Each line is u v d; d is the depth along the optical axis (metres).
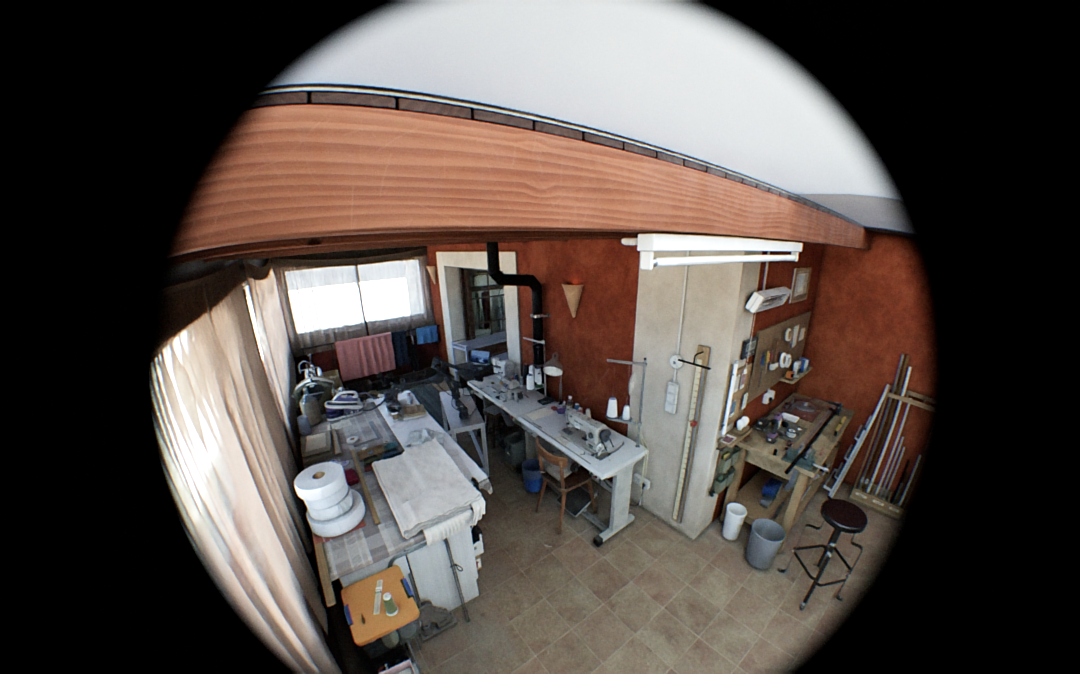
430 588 2.146
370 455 2.675
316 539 1.847
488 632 2.167
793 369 3.188
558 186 0.624
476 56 0.360
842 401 3.291
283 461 1.938
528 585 2.523
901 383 2.757
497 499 3.445
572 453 2.857
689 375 2.585
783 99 0.434
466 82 0.428
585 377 3.569
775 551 2.427
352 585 1.674
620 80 0.431
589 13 0.278
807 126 0.529
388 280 6.183
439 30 0.297
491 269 3.322
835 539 2.030
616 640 2.096
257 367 1.860
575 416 3.008
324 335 5.727
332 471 1.933
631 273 2.812
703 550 2.759
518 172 0.569
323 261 5.442
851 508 2.082
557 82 0.440
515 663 1.970
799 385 3.630
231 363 1.265
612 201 0.714
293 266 5.182
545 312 3.884
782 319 2.807
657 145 0.753
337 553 1.768
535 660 1.988
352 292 5.856
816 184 1.063
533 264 3.868
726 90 0.436
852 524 1.946
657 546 2.834
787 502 2.941
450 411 3.779
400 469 2.425
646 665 1.924
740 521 2.740
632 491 3.369
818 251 3.071
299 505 2.041
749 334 2.420
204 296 1.038
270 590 0.872
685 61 0.365
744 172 0.993
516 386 3.860
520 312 4.309
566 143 0.609
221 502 0.789
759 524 2.628
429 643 2.077
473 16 0.278
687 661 1.920
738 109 0.503
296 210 0.398
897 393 2.797
